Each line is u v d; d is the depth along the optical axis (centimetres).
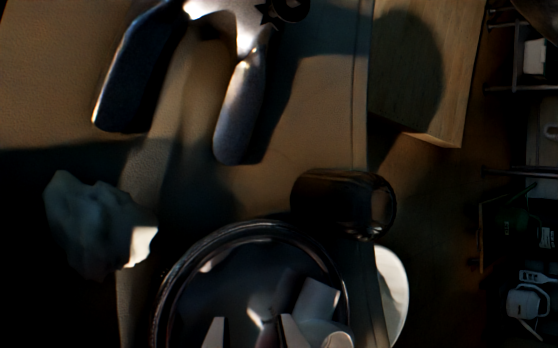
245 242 18.8
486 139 219.6
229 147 17.9
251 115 19.2
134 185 11.6
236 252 18.0
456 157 184.9
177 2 10.9
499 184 246.6
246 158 20.7
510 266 257.3
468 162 198.9
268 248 20.9
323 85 27.9
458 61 155.1
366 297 36.1
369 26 32.5
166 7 10.4
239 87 17.8
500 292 219.5
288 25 22.4
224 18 14.4
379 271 88.6
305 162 27.0
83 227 6.7
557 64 226.4
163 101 13.1
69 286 6.6
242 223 18.3
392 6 104.2
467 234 204.0
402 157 139.4
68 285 6.6
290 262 23.1
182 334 13.0
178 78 13.9
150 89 11.9
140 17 9.1
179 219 15.0
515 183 274.6
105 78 8.1
